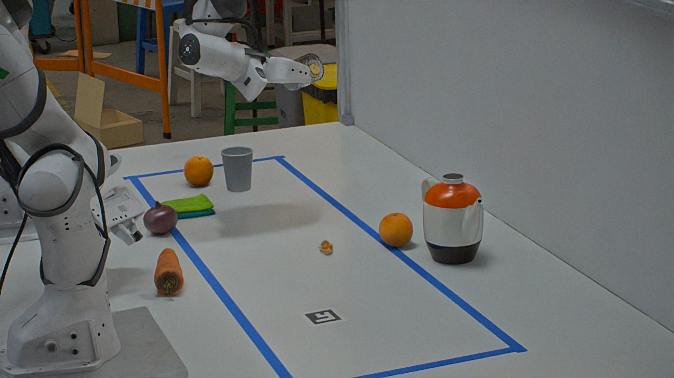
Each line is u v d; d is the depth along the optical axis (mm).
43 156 2400
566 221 2921
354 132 3960
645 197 2619
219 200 3407
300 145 3848
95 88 6500
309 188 3479
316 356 2533
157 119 7010
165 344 2564
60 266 2439
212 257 3032
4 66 2352
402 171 3593
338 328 2650
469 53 3252
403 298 2782
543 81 2933
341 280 2884
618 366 2459
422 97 3545
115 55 8475
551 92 2907
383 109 3808
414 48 3551
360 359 2515
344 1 3948
